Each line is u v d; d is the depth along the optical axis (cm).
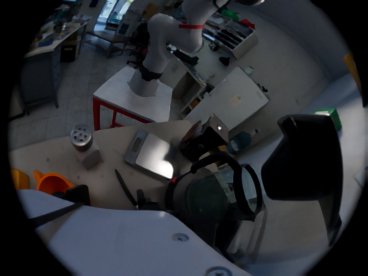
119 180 17.5
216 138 26.8
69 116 65.8
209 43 171.1
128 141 24.1
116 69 154.7
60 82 59.0
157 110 48.9
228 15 97.0
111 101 33.8
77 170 12.0
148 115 43.5
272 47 99.3
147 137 26.5
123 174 19.1
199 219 5.4
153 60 34.8
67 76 70.2
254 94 97.2
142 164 21.7
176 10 194.7
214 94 128.5
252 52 126.2
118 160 20.0
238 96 109.5
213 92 128.8
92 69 112.5
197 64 201.2
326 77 44.3
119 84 40.7
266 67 119.6
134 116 41.2
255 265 7.6
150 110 45.9
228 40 117.8
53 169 7.4
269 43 99.7
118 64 165.8
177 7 185.9
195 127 34.5
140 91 44.6
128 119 125.3
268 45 102.5
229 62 158.4
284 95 112.1
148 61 35.3
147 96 48.8
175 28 25.3
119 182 17.5
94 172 14.7
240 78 103.1
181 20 161.7
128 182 18.9
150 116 44.0
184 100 239.8
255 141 157.2
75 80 81.9
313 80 67.5
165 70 205.3
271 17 68.4
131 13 176.6
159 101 53.6
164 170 24.5
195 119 154.0
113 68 150.2
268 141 115.9
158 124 34.2
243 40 104.8
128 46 242.9
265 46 106.9
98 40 133.7
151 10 203.4
